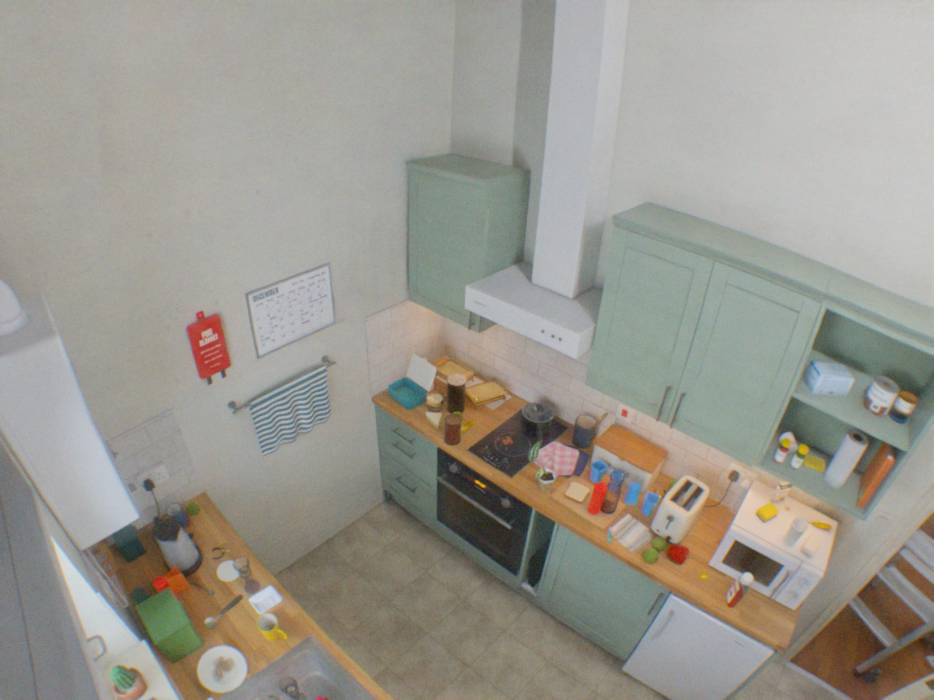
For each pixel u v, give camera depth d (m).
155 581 1.620
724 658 1.872
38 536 0.847
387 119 2.234
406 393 2.970
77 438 1.206
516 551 2.577
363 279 2.547
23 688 0.478
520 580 2.708
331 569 2.955
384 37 2.004
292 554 2.932
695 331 1.791
